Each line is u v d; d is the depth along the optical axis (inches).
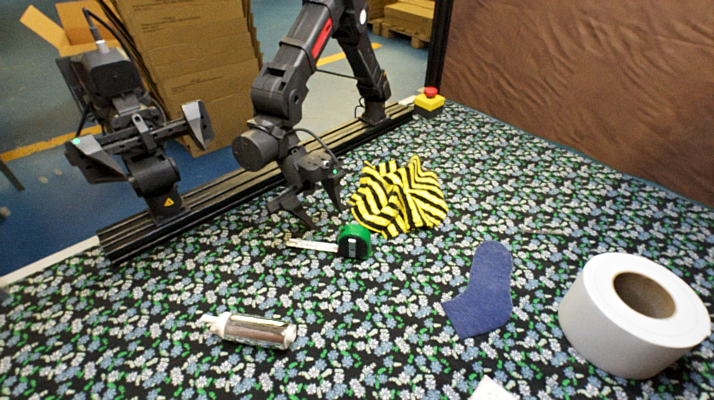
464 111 44.84
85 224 68.64
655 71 29.61
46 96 111.72
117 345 21.88
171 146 89.53
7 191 76.31
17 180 75.09
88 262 26.80
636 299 21.77
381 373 20.56
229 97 81.14
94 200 73.97
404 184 32.45
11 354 21.48
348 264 26.56
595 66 33.08
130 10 63.27
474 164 36.17
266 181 32.13
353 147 38.02
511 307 23.53
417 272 25.98
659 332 18.04
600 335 19.60
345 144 36.90
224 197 30.02
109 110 18.90
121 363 21.05
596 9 30.94
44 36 90.47
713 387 19.91
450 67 44.67
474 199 32.08
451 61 44.17
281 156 22.73
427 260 26.82
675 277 20.61
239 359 21.20
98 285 25.23
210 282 25.38
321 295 24.53
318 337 22.23
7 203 73.36
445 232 29.00
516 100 40.13
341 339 22.12
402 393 19.73
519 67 38.23
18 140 91.97
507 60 38.98
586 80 34.13
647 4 28.45
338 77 122.20
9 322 23.08
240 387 20.00
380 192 30.93
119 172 15.15
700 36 26.71
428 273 25.91
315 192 32.91
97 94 18.66
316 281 25.41
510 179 34.28
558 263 26.55
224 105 81.66
